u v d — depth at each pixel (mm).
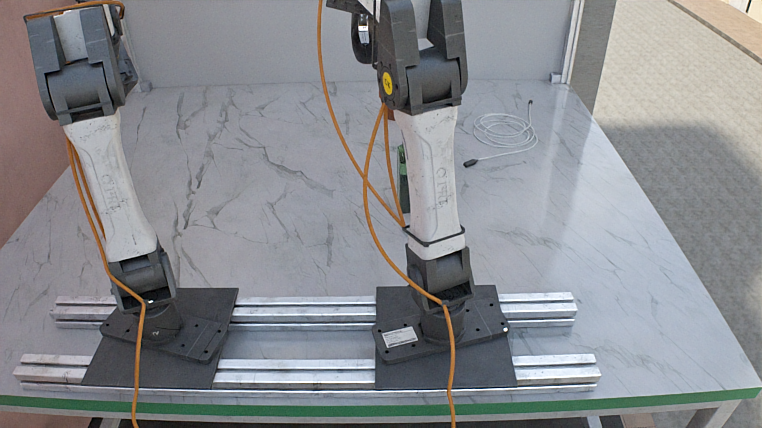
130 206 671
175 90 1619
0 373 774
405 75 575
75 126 610
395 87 586
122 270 695
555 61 1594
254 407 743
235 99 1550
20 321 862
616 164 1234
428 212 659
